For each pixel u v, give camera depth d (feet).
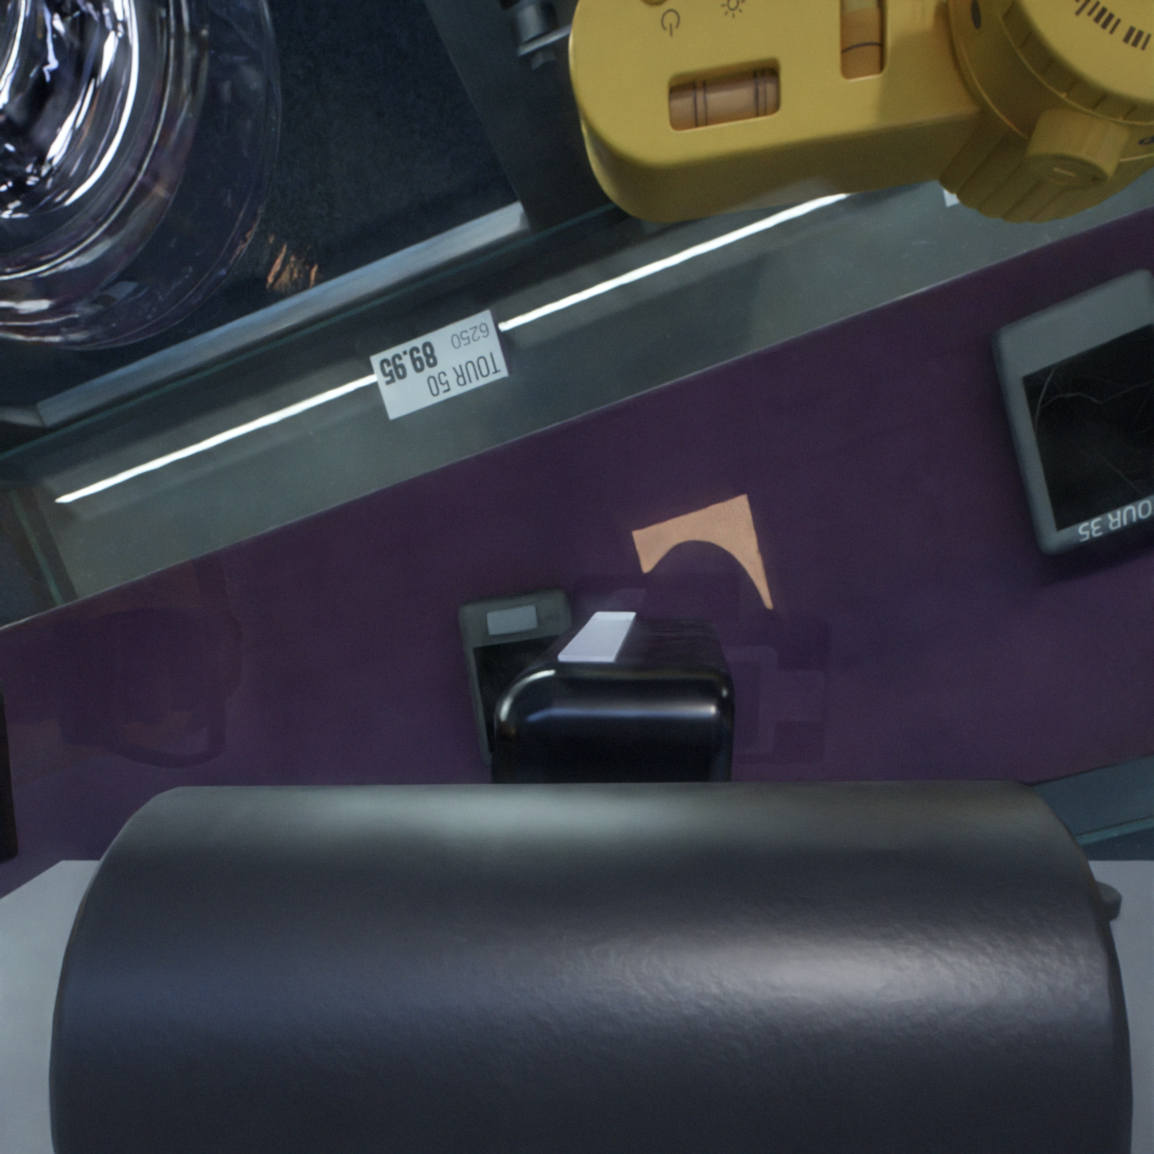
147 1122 0.181
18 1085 0.211
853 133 0.511
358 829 0.200
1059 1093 0.164
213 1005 0.182
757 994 0.172
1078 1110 0.164
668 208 0.593
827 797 0.201
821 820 0.193
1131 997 0.229
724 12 0.501
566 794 0.209
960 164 0.560
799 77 0.506
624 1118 0.172
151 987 0.184
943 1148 0.167
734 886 0.182
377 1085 0.176
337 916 0.186
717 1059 0.171
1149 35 0.406
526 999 0.176
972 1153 0.166
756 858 0.186
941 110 0.503
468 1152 0.175
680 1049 0.172
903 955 0.172
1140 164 0.512
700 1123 0.171
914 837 0.187
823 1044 0.169
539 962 0.178
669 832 0.193
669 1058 0.172
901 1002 0.170
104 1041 0.183
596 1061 0.173
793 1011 0.171
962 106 0.501
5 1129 0.196
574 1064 0.173
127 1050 0.182
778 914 0.178
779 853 0.186
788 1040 0.170
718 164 0.529
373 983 0.180
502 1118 0.174
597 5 0.507
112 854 0.200
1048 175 0.479
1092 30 0.409
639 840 0.192
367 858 0.193
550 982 0.177
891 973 0.171
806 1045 0.170
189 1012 0.182
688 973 0.175
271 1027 0.180
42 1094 0.207
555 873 0.187
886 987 0.171
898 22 0.494
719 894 0.181
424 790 0.217
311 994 0.180
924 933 0.174
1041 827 0.187
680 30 0.506
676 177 0.541
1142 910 0.275
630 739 0.422
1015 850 0.182
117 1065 0.182
